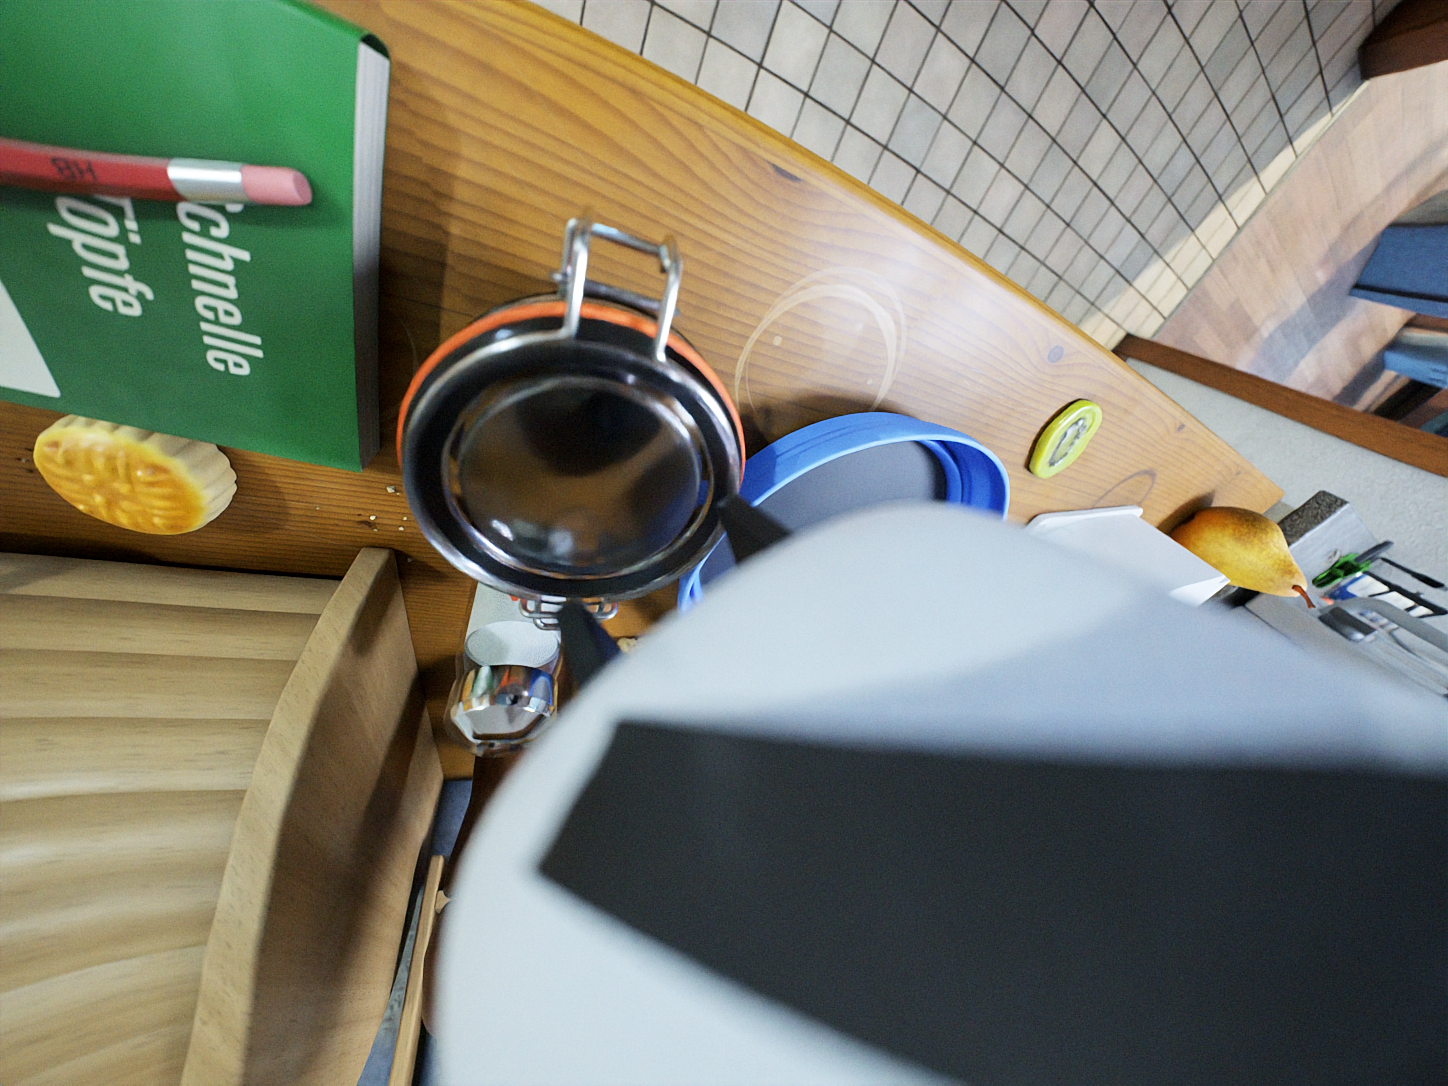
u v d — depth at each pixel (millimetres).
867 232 126
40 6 54
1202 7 723
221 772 98
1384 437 768
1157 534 267
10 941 73
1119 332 1269
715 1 599
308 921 105
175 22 58
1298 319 1456
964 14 671
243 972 80
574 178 100
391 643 165
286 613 133
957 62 719
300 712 106
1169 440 249
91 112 61
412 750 211
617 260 115
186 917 84
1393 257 1274
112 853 82
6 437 98
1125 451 243
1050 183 909
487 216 100
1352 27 807
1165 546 256
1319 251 1245
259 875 87
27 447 101
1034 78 759
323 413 106
